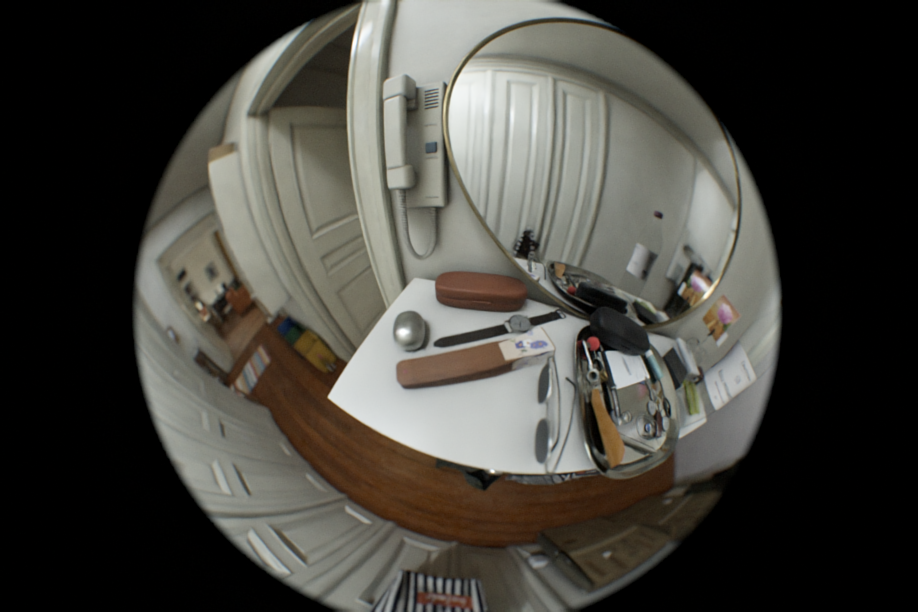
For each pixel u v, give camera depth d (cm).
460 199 22.9
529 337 21.1
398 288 38.9
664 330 21.4
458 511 55.6
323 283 89.8
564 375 18.5
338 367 139.3
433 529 41.7
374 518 39.2
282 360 129.7
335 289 102.0
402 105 9.0
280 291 75.2
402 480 72.5
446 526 44.6
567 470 9.3
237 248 32.0
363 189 23.3
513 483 71.0
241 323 159.7
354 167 19.6
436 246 30.5
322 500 29.2
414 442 13.1
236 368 89.7
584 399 14.8
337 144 51.1
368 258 128.7
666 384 11.5
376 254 34.4
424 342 22.8
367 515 39.3
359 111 10.6
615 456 7.6
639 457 6.1
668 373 12.2
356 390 16.7
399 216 27.6
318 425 90.3
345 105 37.5
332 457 72.8
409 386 17.2
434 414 15.6
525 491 64.0
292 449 59.6
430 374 17.3
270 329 162.9
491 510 54.9
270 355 129.5
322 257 83.7
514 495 62.8
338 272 101.0
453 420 15.1
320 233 75.5
